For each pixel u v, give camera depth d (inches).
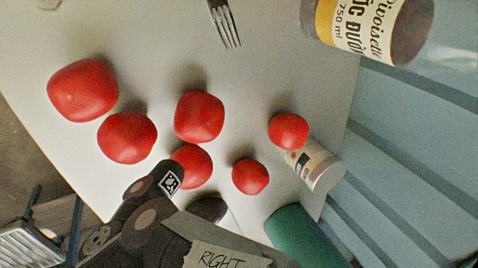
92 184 10.66
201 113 8.57
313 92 13.75
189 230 2.30
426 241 16.89
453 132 12.42
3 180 36.45
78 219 32.57
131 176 11.43
